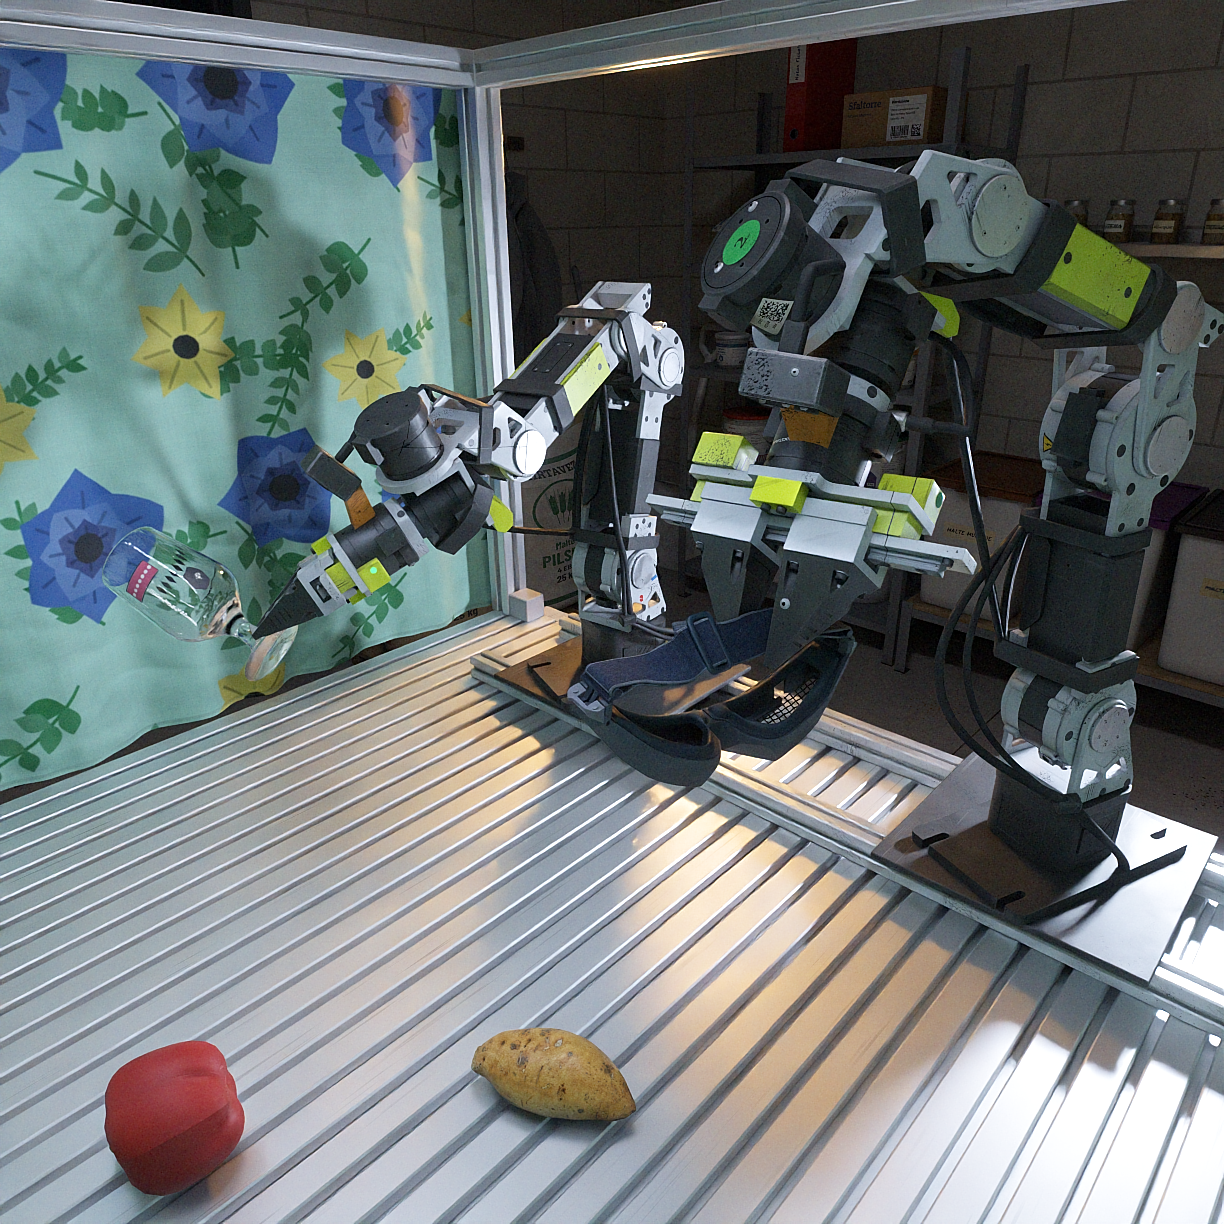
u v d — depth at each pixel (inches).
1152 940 27.49
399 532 30.45
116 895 32.18
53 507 36.35
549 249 126.20
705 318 148.60
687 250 125.28
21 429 34.69
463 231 47.05
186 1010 27.58
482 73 42.39
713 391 151.97
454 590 53.49
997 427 121.19
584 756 40.04
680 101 139.44
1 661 36.32
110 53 32.62
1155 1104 23.94
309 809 36.67
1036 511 27.64
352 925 30.60
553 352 35.63
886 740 38.68
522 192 121.93
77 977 28.53
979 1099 24.27
